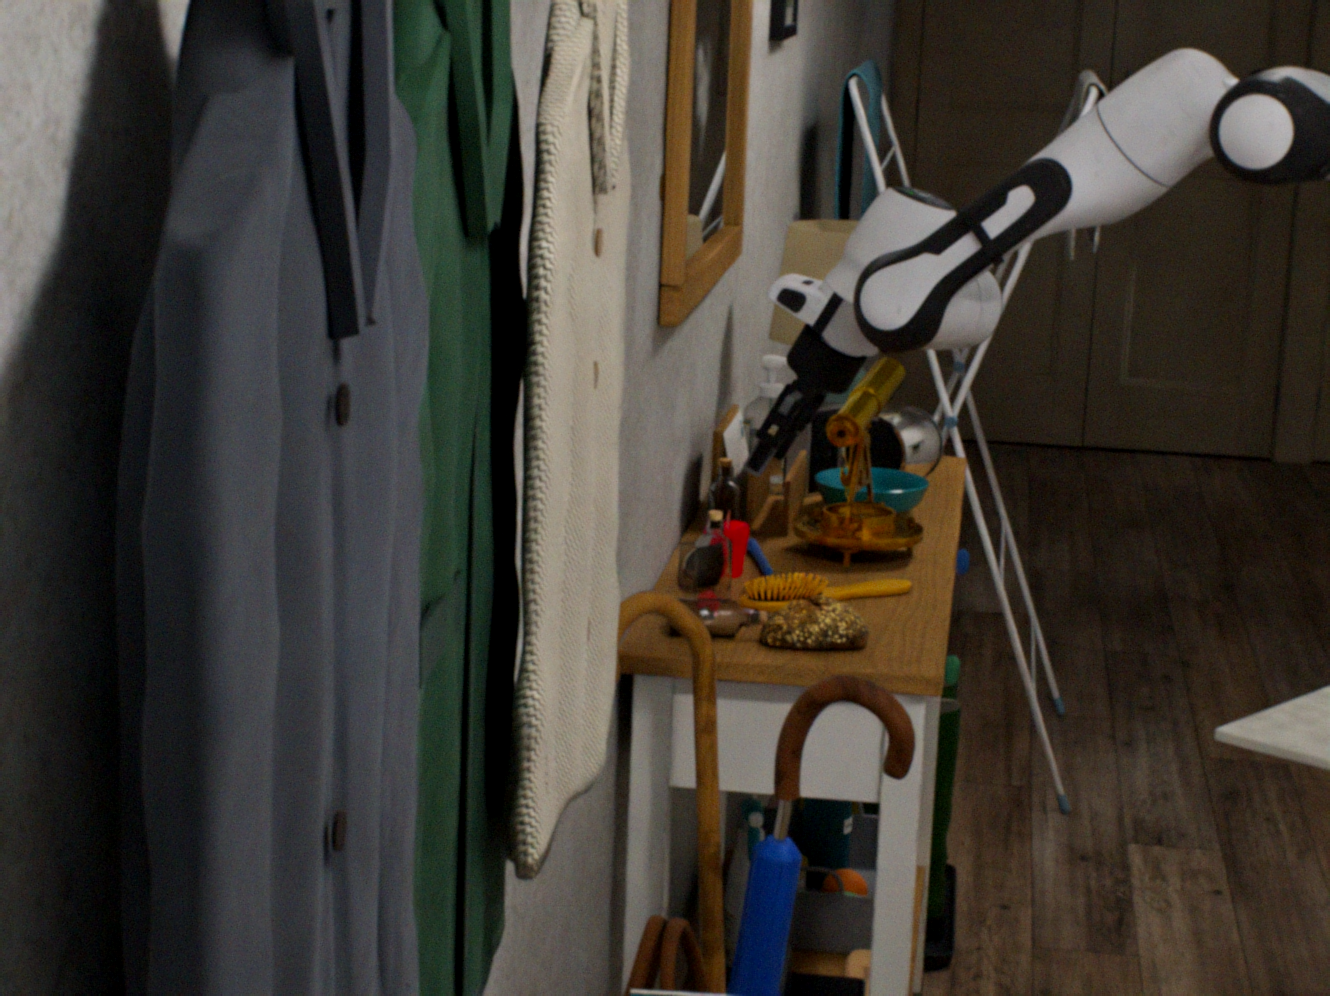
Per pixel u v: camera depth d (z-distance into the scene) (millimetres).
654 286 2691
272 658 1000
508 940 2081
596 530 1733
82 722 1048
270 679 1002
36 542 983
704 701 2486
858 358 2701
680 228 2700
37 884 1009
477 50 1382
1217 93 2428
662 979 1993
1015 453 7645
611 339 1712
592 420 1631
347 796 1152
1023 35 7501
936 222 2619
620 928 2770
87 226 1014
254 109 972
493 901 1658
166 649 935
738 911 3213
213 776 950
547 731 1566
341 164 1019
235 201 935
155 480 925
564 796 1658
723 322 3392
